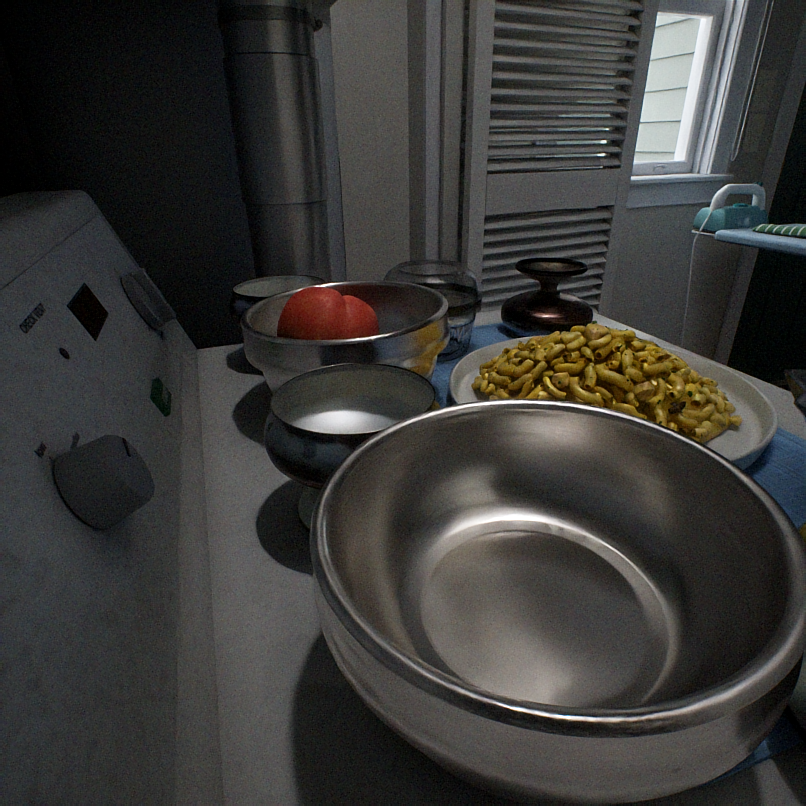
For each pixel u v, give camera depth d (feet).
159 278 2.600
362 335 1.351
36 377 0.772
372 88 4.314
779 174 6.598
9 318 0.791
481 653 0.694
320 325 1.303
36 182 3.410
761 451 1.253
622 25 4.169
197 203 2.477
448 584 0.802
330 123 2.896
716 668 0.606
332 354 1.258
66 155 2.429
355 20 4.076
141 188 2.416
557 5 3.981
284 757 0.696
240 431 1.492
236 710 0.755
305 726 0.733
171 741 0.611
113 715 0.545
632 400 1.329
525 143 5.312
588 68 3.985
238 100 1.948
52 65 2.251
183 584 0.866
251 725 0.735
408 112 4.484
